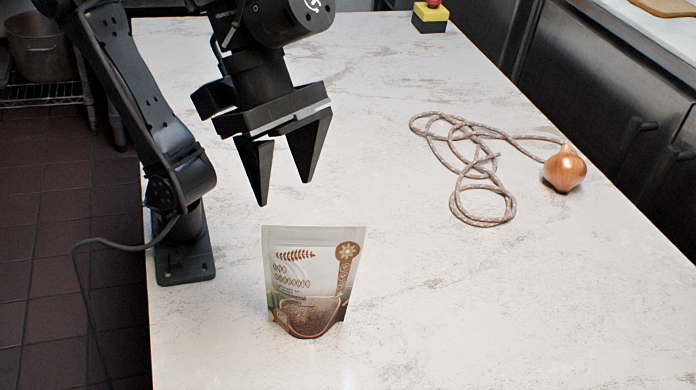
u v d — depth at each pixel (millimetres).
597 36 1221
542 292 831
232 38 552
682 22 1158
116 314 1622
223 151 1018
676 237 1091
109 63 701
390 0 2615
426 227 915
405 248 874
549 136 1154
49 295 1653
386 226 908
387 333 751
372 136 1097
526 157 1090
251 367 695
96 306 1637
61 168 2080
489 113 1201
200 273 786
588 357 751
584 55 1264
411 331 757
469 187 995
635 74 1137
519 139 1135
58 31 2289
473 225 926
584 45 1260
